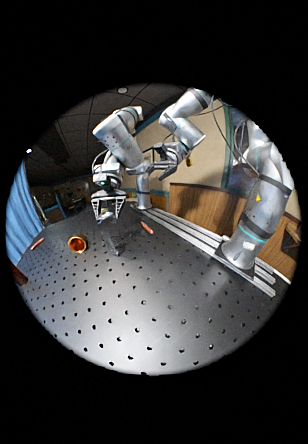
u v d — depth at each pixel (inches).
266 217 4.45
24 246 9.34
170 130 8.87
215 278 8.26
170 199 54.97
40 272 6.80
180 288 7.91
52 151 33.43
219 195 30.35
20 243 7.83
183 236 15.63
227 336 2.51
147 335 4.09
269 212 4.05
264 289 4.32
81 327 3.50
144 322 5.12
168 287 8.12
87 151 73.68
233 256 8.66
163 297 7.20
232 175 67.64
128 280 8.88
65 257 10.86
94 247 13.63
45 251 11.13
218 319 4.32
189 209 46.36
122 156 9.26
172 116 6.38
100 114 22.02
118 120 4.81
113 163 9.08
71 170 125.48
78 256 11.47
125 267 10.45
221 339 2.51
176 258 11.63
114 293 7.39
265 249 18.65
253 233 6.09
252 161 4.56
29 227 13.20
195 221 46.07
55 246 12.98
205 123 17.34
